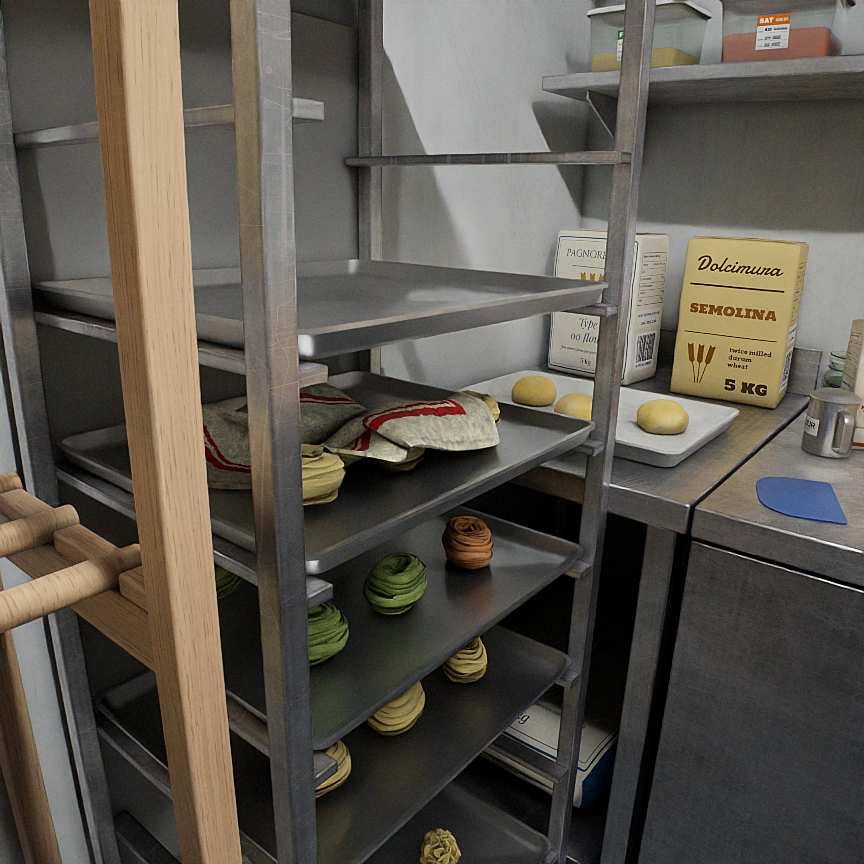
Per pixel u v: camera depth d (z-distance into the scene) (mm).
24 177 683
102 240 758
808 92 1178
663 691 1385
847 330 1310
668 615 948
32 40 659
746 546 814
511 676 960
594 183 1554
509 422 929
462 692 926
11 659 731
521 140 1351
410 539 975
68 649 796
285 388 457
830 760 804
